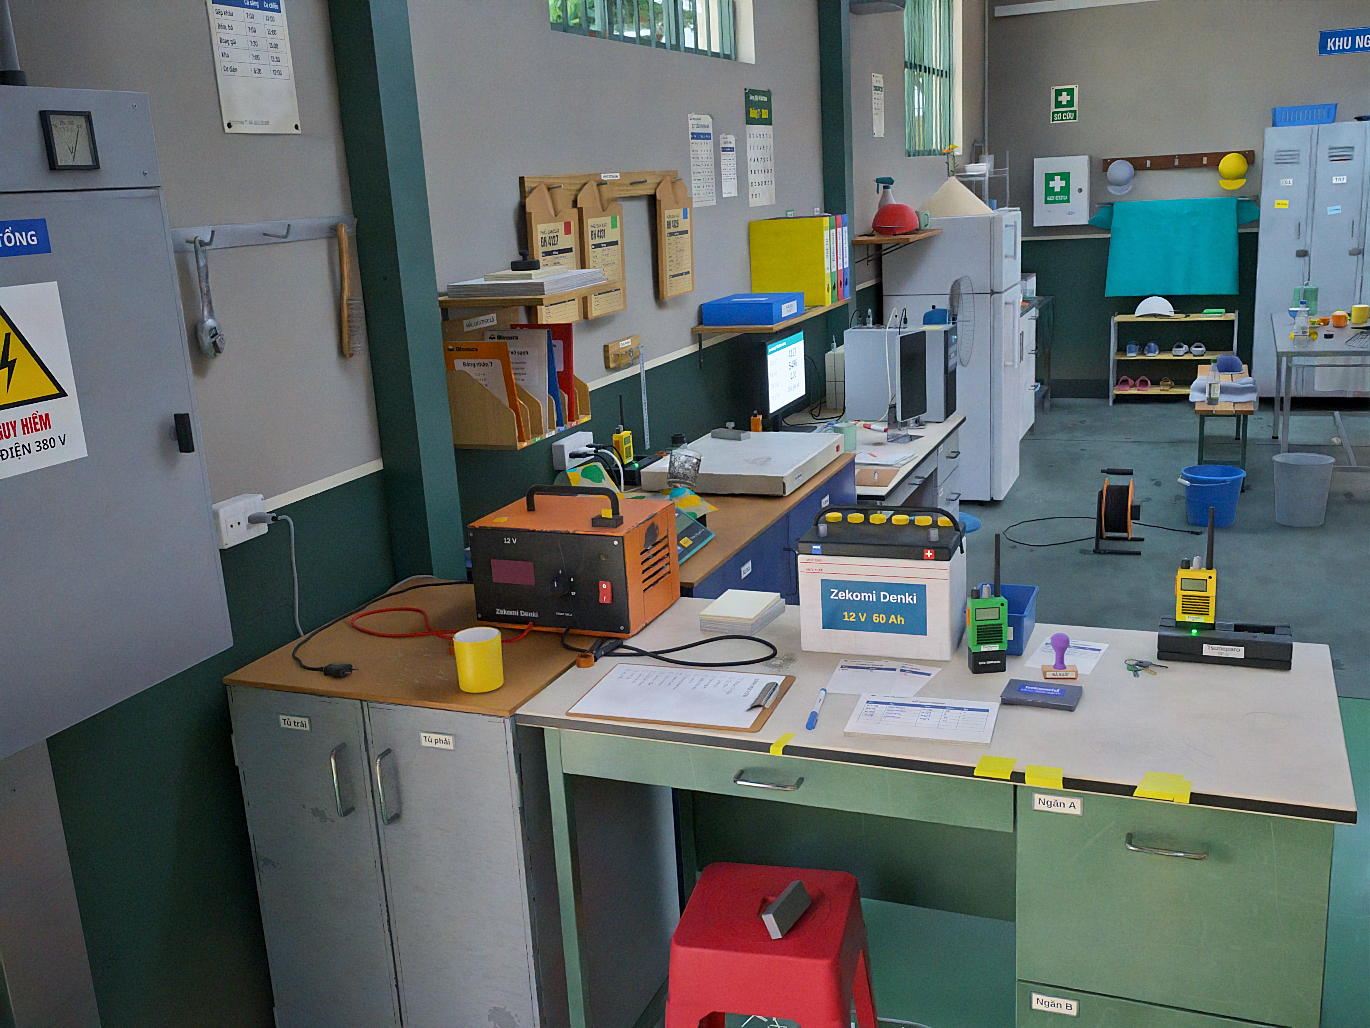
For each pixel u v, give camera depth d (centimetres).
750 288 490.1
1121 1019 184.8
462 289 293.1
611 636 237.2
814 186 558.1
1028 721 193.3
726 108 459.3
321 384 261.5
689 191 431.7
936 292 646.2
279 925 241.6
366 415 275.5
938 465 478.2
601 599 235.0
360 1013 239.3
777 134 510.8
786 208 524.9
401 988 233.7
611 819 246.1
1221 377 740.7
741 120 473.5
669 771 203.2
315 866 234.2
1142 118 885.0
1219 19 853.1
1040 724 192.1
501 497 328.3
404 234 268.3
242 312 239.8
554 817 214.7
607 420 382.3
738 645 231.5
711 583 286.3
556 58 344.7
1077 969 185.4
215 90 231.2
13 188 169.3
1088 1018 186.7
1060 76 897.8
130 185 187.0
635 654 228.8
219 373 235.1
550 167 344.2
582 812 234.7
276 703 227.8
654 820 265.2
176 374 196.4
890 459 435.4
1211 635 210.5
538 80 336.4
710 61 443.7
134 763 220.7
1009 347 658.1
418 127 271.3
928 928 301.5
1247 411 645.7
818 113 558.7
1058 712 195.9
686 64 424.8
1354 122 800.1
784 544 332.7
